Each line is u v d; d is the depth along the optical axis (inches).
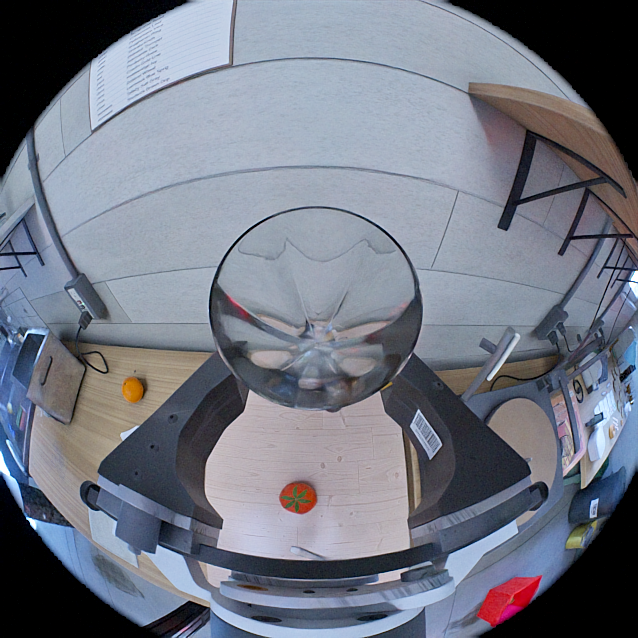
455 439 2.38
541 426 11.37
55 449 9.18
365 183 9.09
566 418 16.33
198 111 5.54
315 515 11.47
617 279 8.89
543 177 6.20
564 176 5.24
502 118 4.59
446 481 2.06
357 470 13.50
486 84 2.87
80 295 11.28
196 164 7.71
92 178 6.08
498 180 7.60
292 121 6.68
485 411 13.86
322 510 11.71
